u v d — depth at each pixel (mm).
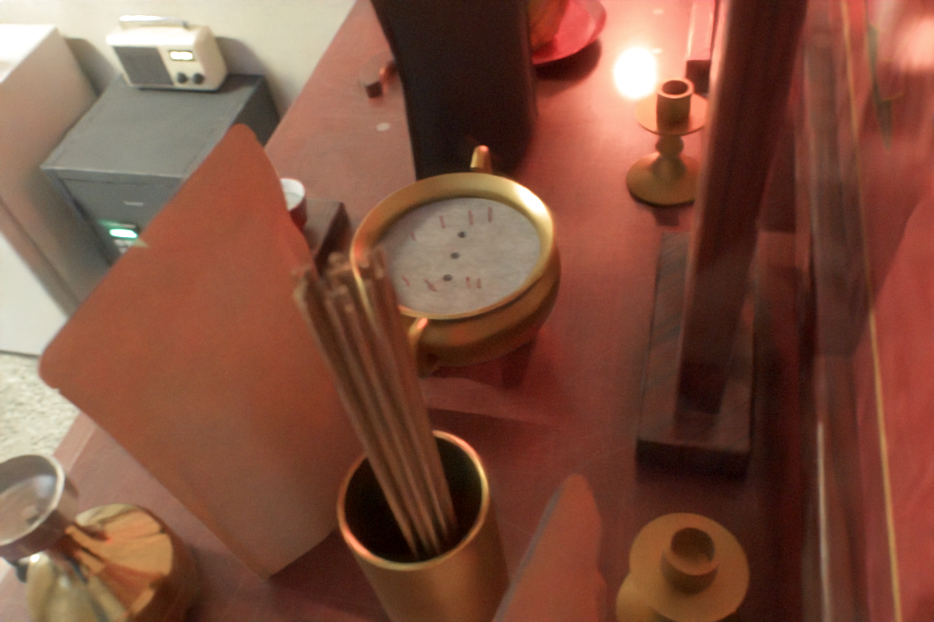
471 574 372
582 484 278
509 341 550
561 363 615
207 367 405
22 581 519
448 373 623
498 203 611
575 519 273
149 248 383
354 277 239
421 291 563
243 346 423
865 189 465
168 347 389
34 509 436
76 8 2009
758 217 391
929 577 292
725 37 324
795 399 568
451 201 619
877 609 351
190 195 403
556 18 859
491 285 558
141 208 1909
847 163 525
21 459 440
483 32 652
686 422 528
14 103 1924
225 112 1923
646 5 927
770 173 370
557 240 701
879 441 377
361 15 998
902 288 368
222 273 418
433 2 604
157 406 390
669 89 670
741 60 329
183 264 398
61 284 2152
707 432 521
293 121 869
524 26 703
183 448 412
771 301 627
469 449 379
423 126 673
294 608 518
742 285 429
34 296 2122
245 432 433
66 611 466
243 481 455
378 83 872
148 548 489
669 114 660
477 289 557
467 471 399
